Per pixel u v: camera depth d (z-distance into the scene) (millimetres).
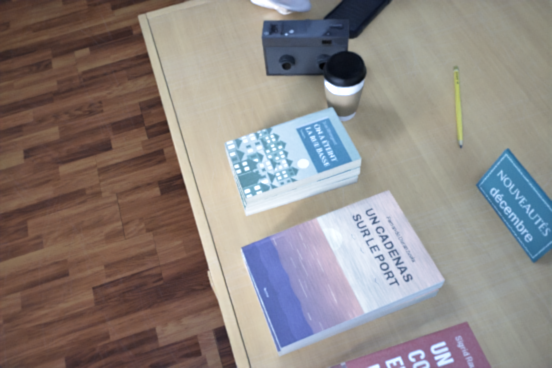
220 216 790
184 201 1761
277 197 764
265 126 871
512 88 867
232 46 974
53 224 1759
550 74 875
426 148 820
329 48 863
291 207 787
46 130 1976
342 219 720
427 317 684
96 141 1928
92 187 1823
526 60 895
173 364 1484
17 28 2295
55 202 1804
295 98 896
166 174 1824
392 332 678
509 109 845
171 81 942
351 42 953
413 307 693
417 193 781
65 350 1532
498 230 739
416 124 846
